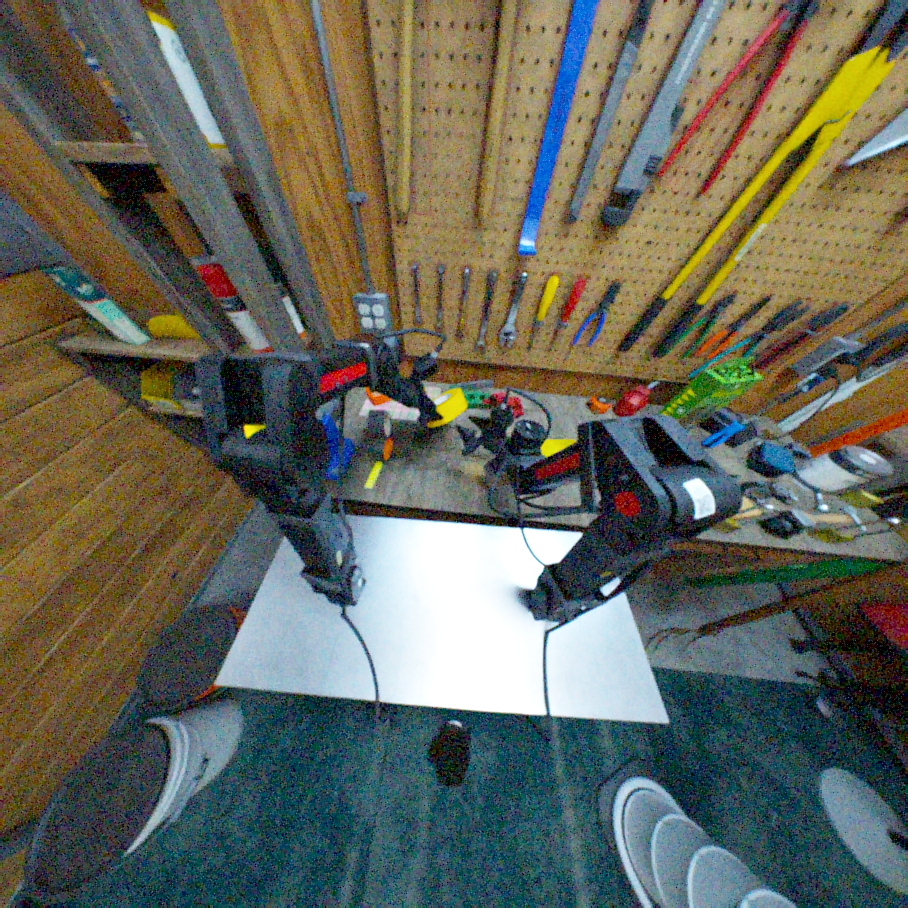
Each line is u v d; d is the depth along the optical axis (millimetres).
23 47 292
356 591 392
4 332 592
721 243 499
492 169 428
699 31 311
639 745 933
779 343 637
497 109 374
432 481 637
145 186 411
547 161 429
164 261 464
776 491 634
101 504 805
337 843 770
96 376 734
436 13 332
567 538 537
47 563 701
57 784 758
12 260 587
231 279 457
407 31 334
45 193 560
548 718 354
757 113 360
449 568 488
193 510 1116
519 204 487
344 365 268
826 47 320
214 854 746
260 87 411
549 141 410
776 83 346
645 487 177
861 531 593
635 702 372
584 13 315
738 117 373
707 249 494
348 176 476
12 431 620
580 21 320
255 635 407
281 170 495
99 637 831
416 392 491
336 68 389
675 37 327
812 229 465
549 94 377
